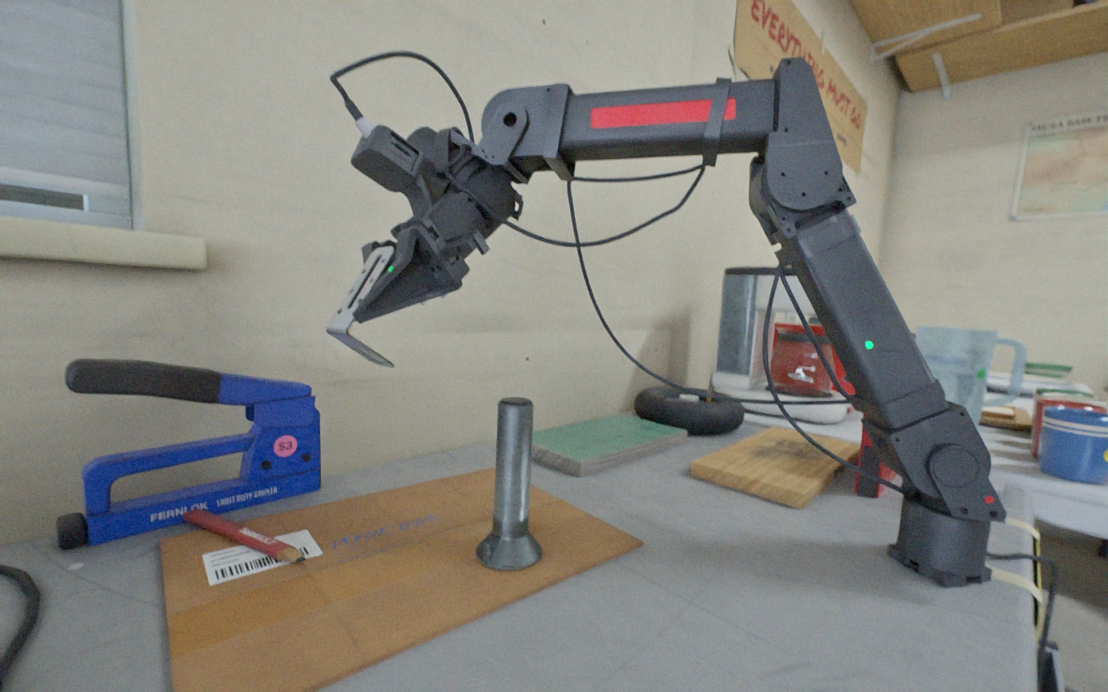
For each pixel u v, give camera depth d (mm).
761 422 980
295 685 264
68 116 463
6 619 309
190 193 497
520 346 846
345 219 610
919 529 421
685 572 406
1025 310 2269
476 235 374
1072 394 915
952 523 404
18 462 434
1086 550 2127
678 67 1088
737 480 599
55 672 271
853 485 635
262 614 319
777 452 698
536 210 836
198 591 340
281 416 490
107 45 473
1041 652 492
